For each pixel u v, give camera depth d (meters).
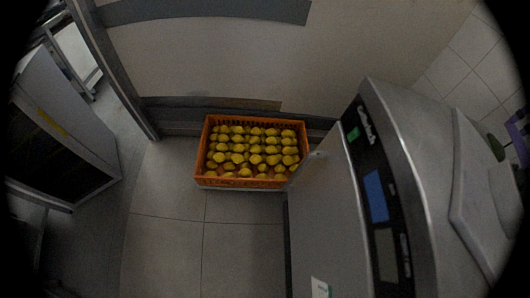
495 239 0.097
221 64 0.666
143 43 0.517
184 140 1.125
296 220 0.576
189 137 1.143
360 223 0.243
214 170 0.883
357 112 0.277
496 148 0.239
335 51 0.608
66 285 0.459
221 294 0.700
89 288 0.516
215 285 0.720
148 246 0.751
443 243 0.110
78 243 0.625
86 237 0.663
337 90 0.804
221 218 0.912
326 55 0.629
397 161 0.177
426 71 0.607
